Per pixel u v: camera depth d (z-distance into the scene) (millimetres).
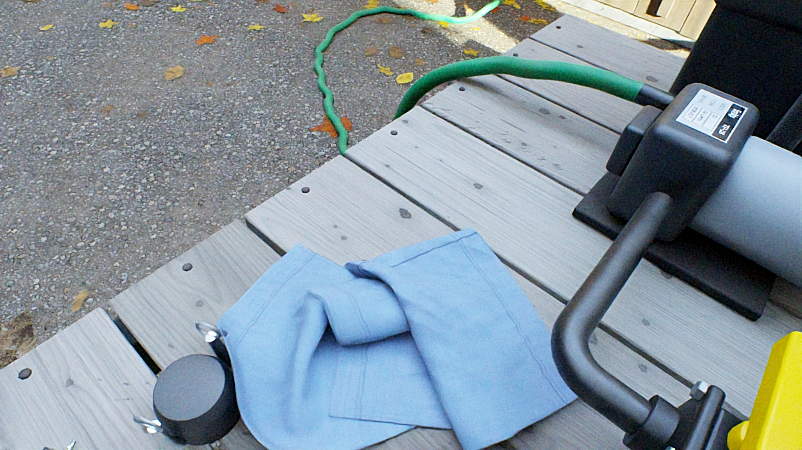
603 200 506
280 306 410
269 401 353
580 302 329
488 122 614
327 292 381
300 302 396
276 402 352
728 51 510
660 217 392
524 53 746
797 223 375
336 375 368
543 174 559
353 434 340
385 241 469
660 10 1859
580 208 496
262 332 392
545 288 447
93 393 352
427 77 708
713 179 388
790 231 379
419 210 500
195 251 448
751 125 414
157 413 306
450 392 349
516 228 490
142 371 366
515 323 409
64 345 376
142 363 371
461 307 395
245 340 385
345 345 370
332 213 490
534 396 362
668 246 466
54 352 372
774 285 458
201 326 395
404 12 1918
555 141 595
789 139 496
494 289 431
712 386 271
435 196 516
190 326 395
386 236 473
